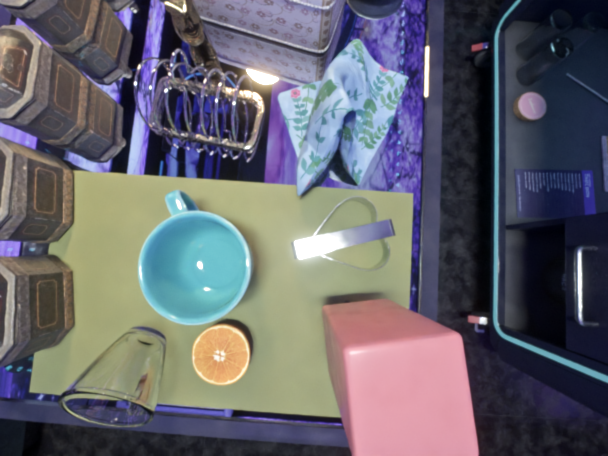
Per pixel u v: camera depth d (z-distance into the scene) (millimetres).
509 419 893
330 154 283
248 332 330
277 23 334
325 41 346
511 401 898
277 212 343
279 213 343
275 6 311
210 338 299
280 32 347
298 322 331
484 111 984
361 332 174
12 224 277
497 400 899
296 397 324
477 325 919
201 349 298
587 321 508
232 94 354
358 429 148
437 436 148
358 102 323
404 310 219
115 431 890
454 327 919
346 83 297
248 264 253
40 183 302
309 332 330
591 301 521
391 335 162
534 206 787
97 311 333
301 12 308
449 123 980
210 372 297
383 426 148
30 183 292
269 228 341
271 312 332
